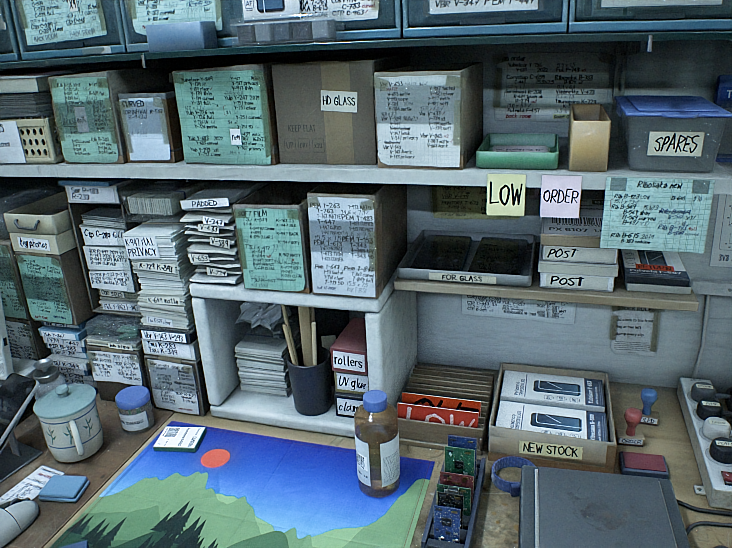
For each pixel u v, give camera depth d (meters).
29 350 1.113
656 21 0.653
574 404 0.951
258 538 0.785
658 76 0.892
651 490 0.734
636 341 1.049
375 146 0.803
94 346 1.063
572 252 0.816
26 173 0.954
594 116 0.859
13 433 0.939
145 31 0.825
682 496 0.815
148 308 1.007
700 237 0.703
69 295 1.036
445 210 1.060
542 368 1.040
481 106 0.898
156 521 0.819
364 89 0.779
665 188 0.695
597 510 0.710
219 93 0.828
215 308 0.995
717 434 0.860
